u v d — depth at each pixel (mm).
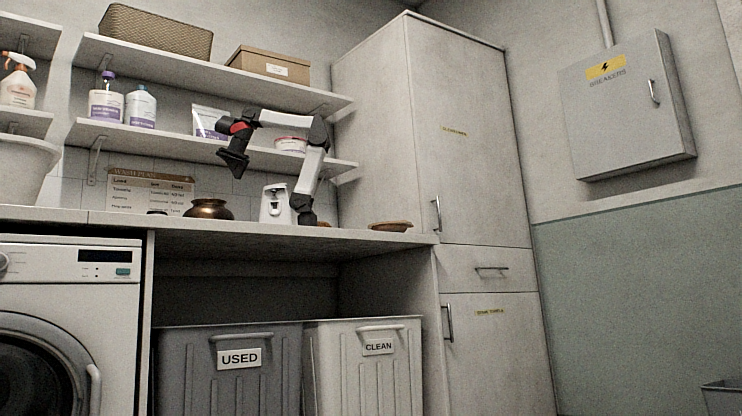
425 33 2225
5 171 1290
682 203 1831
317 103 2332
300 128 1773
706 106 1805
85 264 1203
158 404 1284
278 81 2120
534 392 2056
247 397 1391
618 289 1975
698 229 1781
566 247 2166
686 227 1812
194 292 1950
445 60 2258
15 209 1138
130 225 1268
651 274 1886
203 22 2263
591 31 2187
